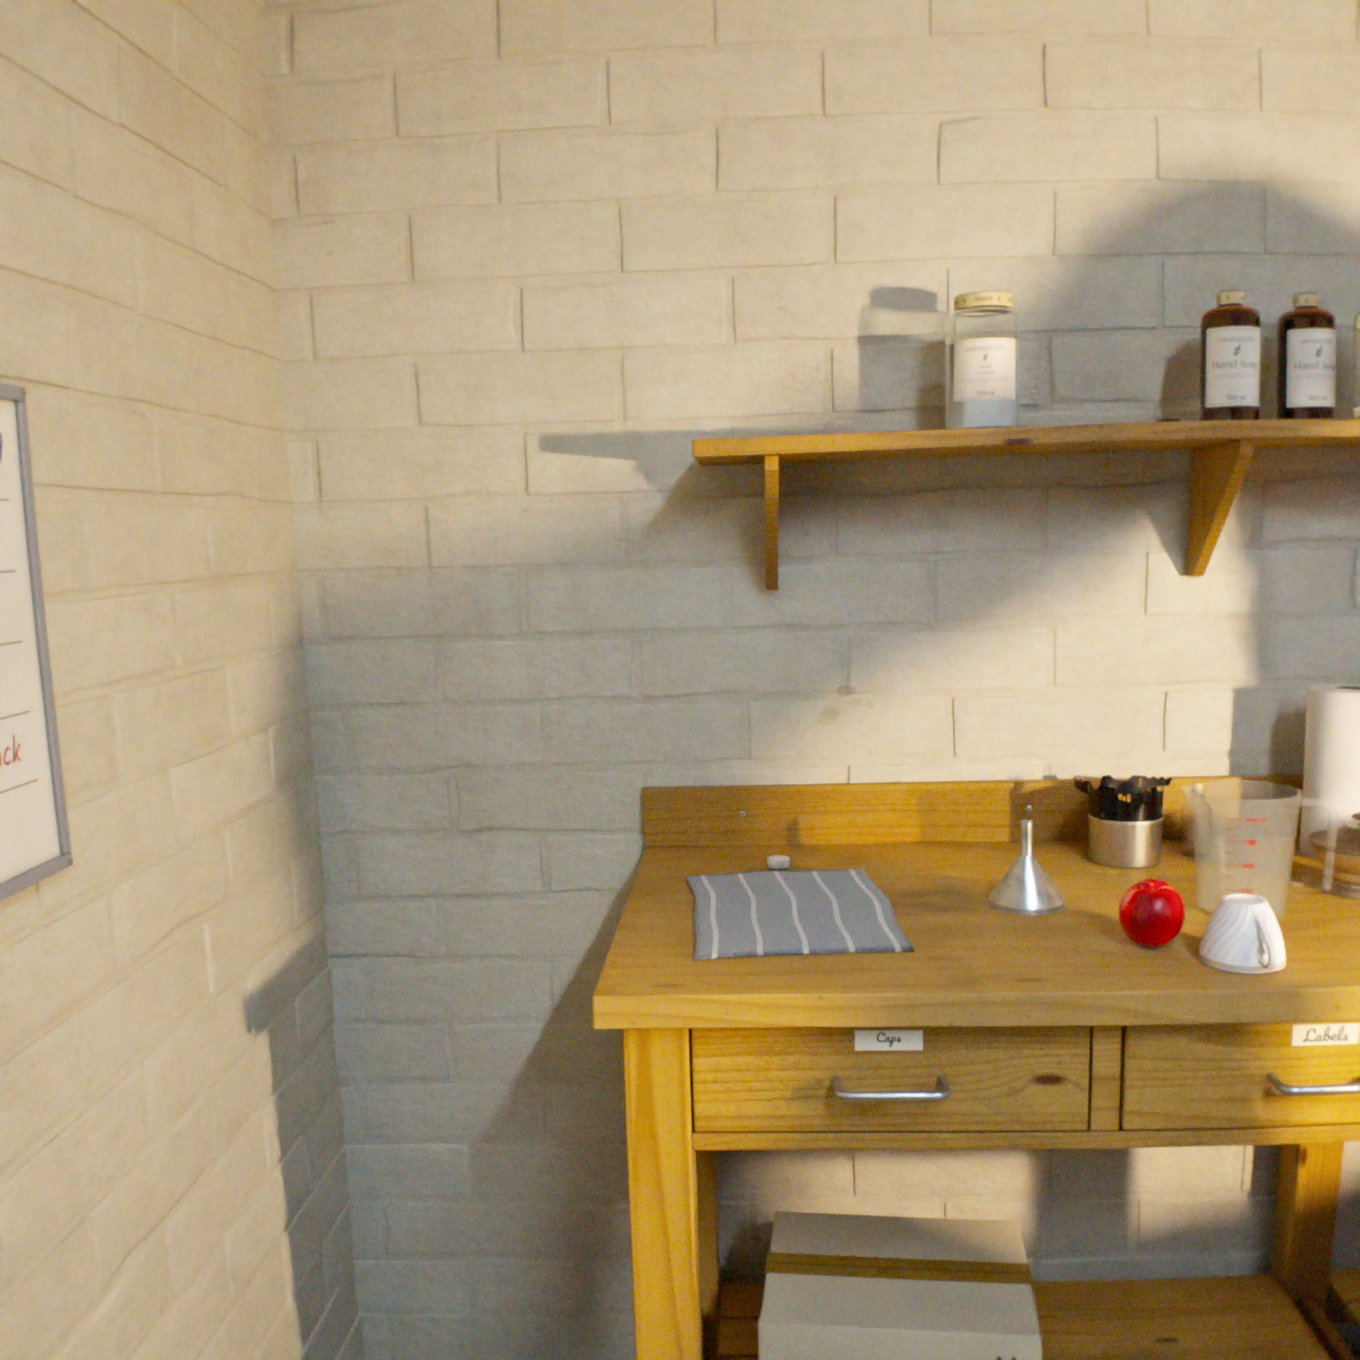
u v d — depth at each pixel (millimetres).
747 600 1871
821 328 1801
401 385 1847
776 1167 2022
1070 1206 2007
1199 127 1726
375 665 1919
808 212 1775
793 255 1786
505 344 1829
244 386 1714
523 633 1902
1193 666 1854
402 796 1952
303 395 1856
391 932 1990
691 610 1879
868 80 1742
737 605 1873
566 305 1815
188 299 1542
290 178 1808
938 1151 2003
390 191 1801
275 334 1829
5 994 1136
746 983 1327
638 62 1753
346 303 1831
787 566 1863
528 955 1985
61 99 1235
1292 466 1799
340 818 1963
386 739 1937
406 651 1912
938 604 1858
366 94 1780
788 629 1880
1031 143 1744
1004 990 1286
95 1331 1260
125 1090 1352
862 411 1822
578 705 1916
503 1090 2026
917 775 1902
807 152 1762
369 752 1942
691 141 1768
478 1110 2034
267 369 1798
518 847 1956
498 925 1979
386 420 1856
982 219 1765
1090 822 1761
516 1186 2052
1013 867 1563
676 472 1846
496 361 1833
